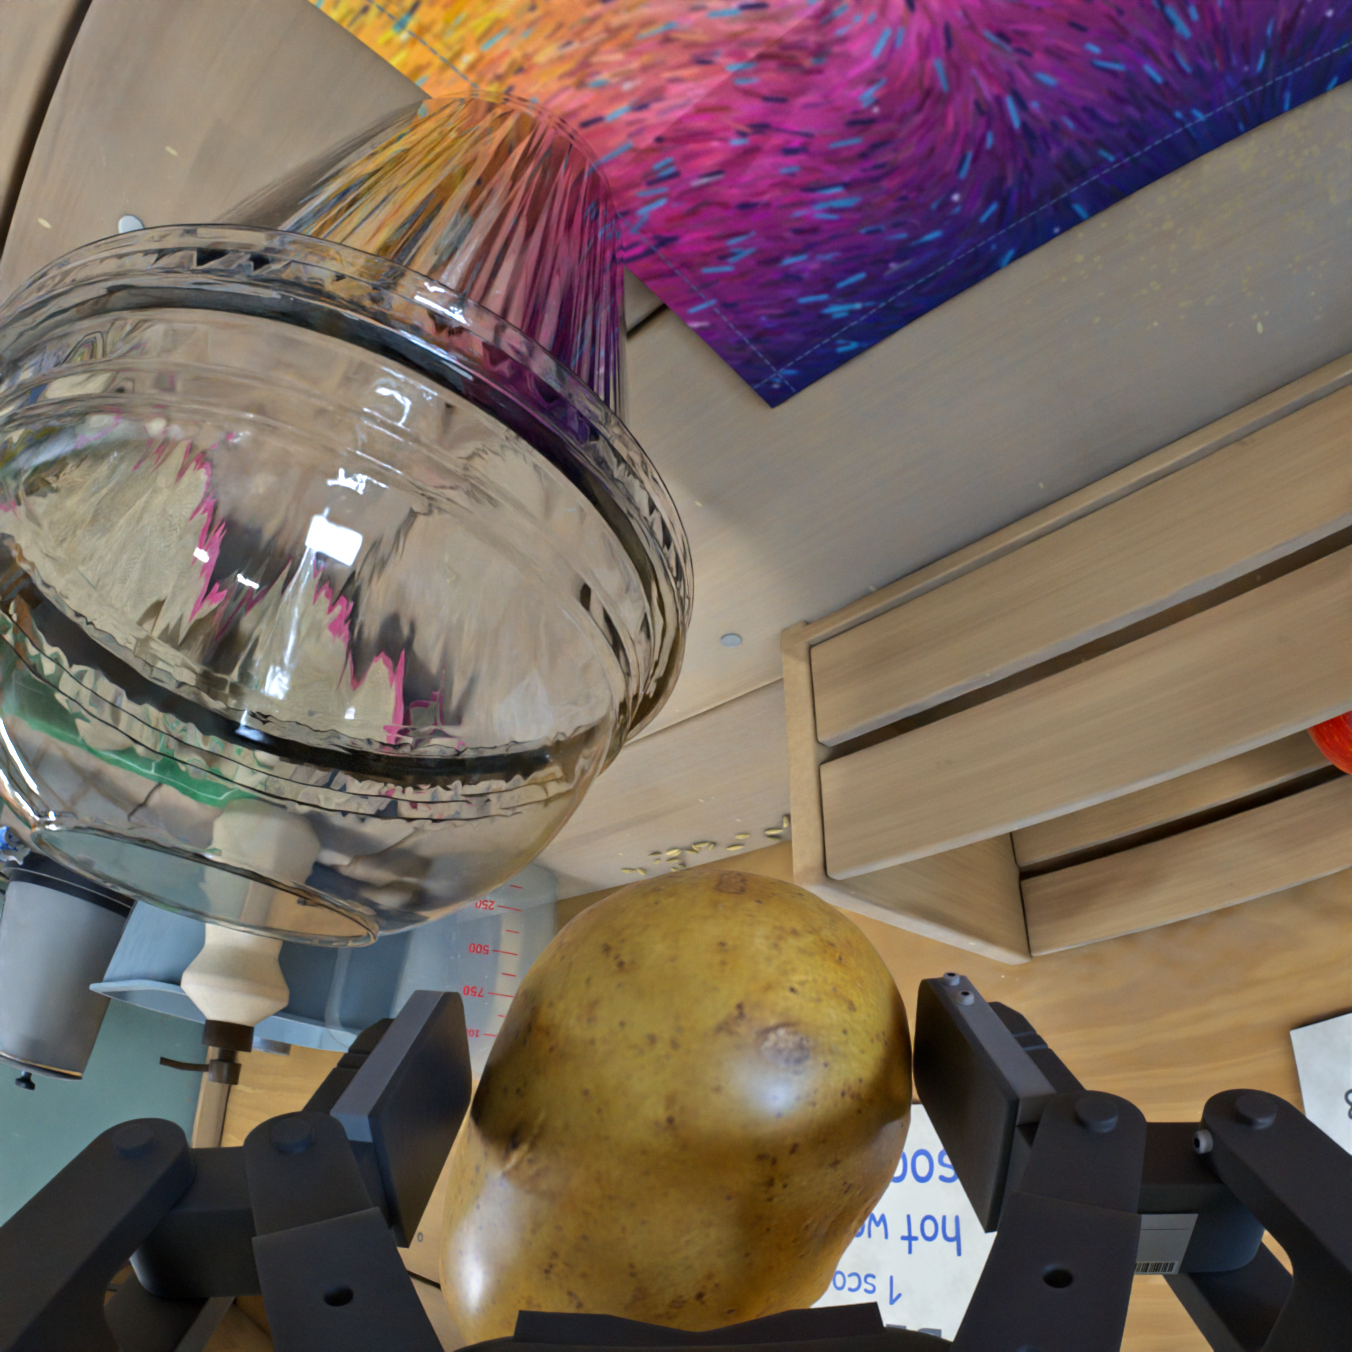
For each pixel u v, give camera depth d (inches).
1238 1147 2.31
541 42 4.81
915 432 8.02
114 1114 30.85
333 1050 27.66
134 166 5.35
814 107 5.20
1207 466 7.13
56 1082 29.31
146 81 4.71
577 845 18.85
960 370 7.30
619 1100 3.58
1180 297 6.25
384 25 4.61
